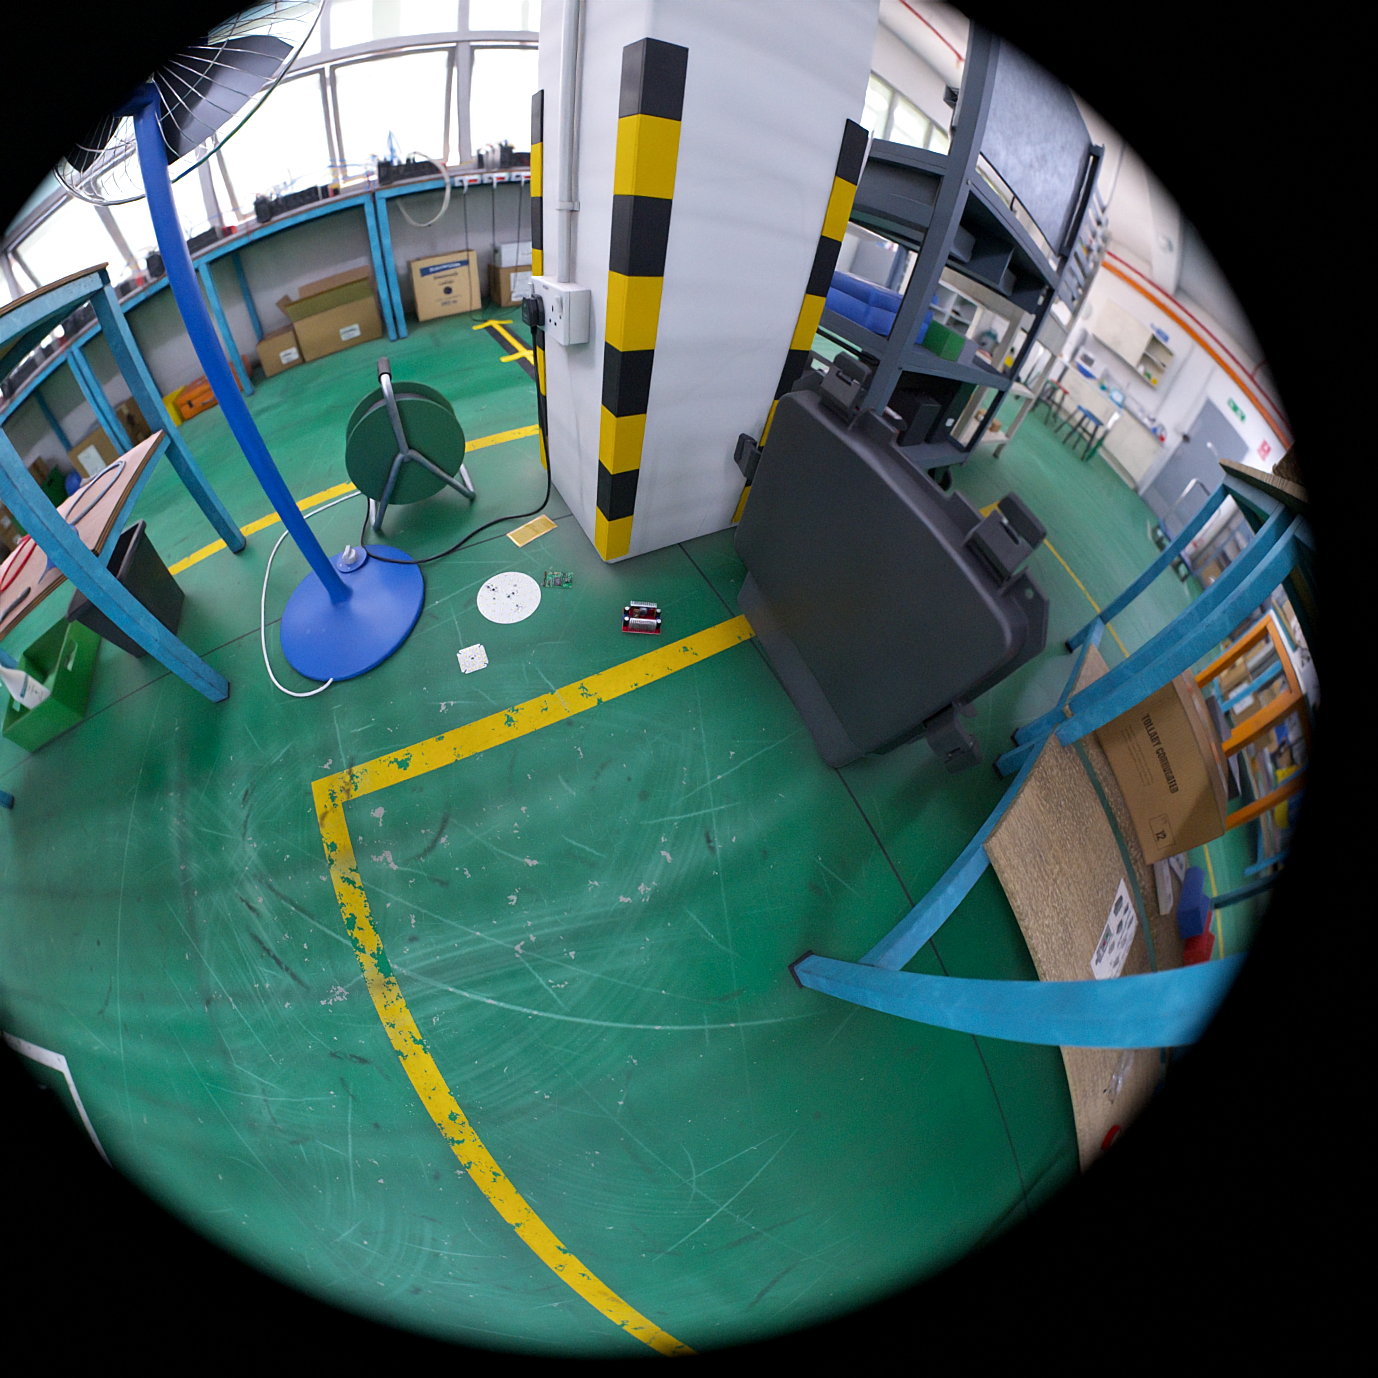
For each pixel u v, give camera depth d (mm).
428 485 835
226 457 1086
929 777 603
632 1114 328
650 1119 323
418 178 1004
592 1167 271
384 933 452
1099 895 288
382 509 800
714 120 212
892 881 508
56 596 719
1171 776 260
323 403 1249
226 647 676
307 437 1109
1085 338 2264
